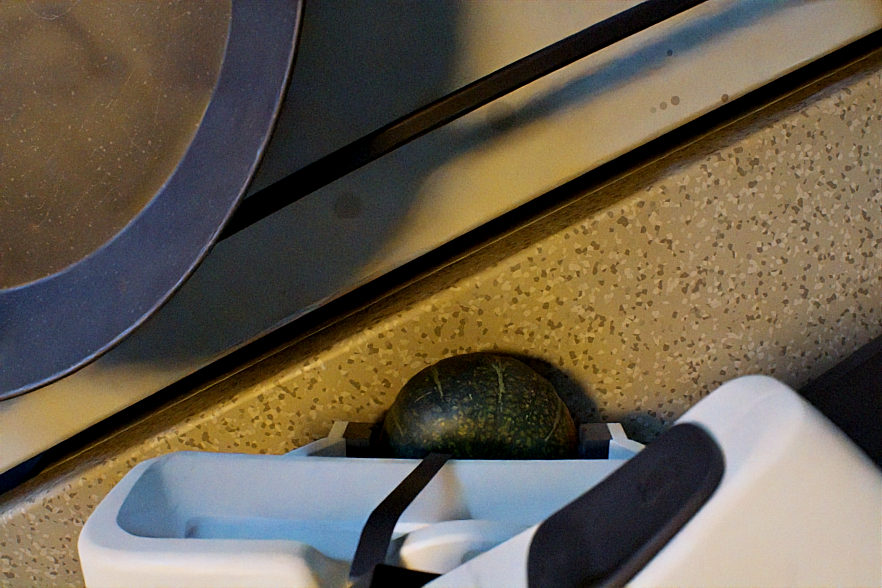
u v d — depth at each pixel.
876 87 0.270
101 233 0.216
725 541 0.077
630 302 0.283
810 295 0.291
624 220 0.274
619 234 0.275
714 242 0.280
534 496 0.186
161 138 0.211
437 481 0.195
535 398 0.247
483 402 0.240
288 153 0.261
